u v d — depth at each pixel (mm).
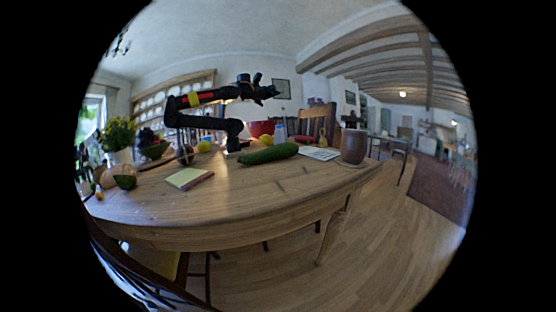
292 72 2638
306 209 178
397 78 1549
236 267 554
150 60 776
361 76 2431
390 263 314
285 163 334
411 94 1832
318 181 219
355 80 2846
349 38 914
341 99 2972
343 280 378
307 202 174
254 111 2643
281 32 1392
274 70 2470
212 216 136
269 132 895
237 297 330
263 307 281
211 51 1648
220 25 906
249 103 2542
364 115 4093
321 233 819
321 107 620
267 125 849
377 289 194
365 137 240
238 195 189
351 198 318
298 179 234
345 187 206
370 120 3974
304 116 824
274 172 277
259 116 2722
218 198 180
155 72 1242
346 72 2318
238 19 873
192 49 1290
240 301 306
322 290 355
